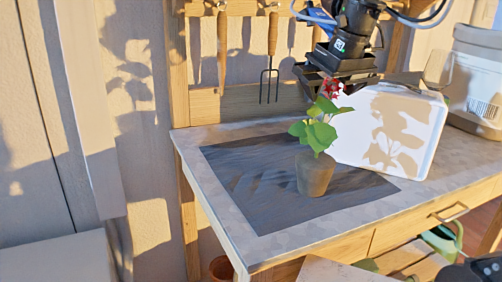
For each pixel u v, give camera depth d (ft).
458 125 3.037
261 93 2.892
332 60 1.530
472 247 5.429
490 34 2.586
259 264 1.469
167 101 2.832
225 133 2.710
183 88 2.634
